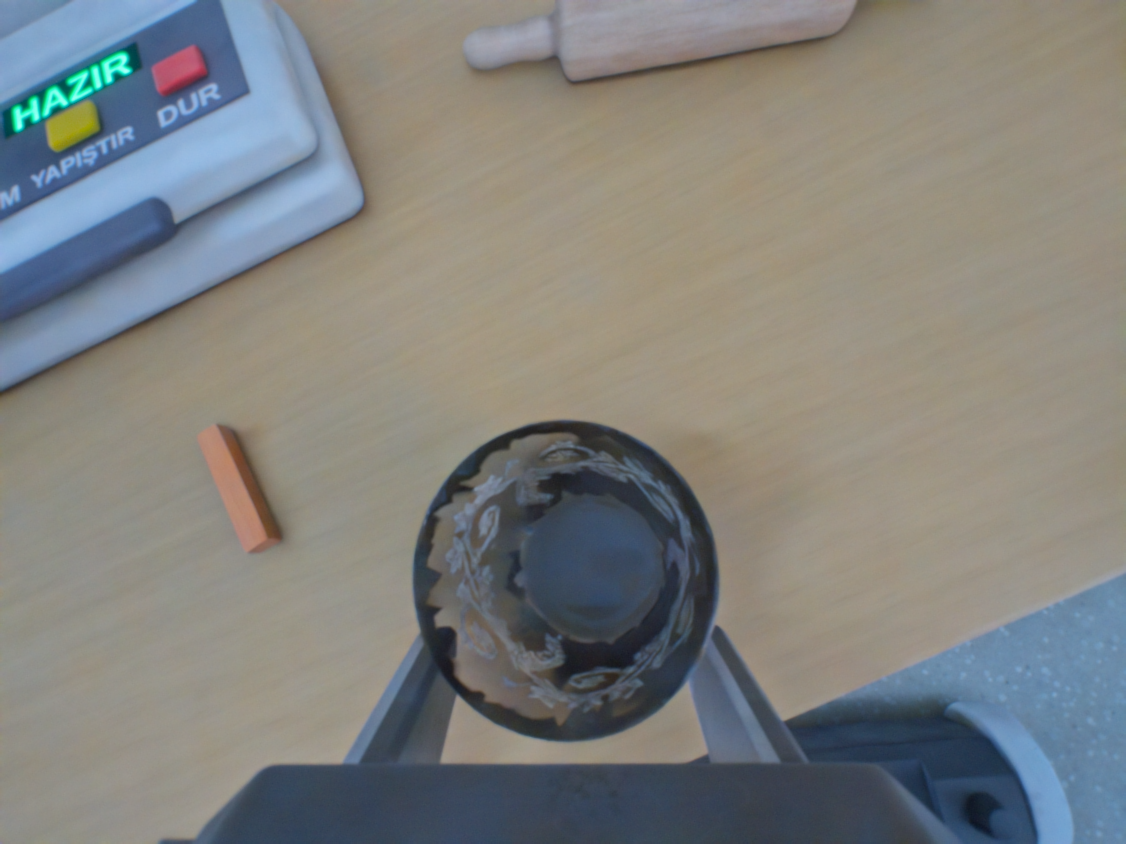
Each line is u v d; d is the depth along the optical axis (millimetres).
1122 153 218
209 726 221
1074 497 190
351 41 312
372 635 219
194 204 223
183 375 269
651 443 220
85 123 212
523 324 244
